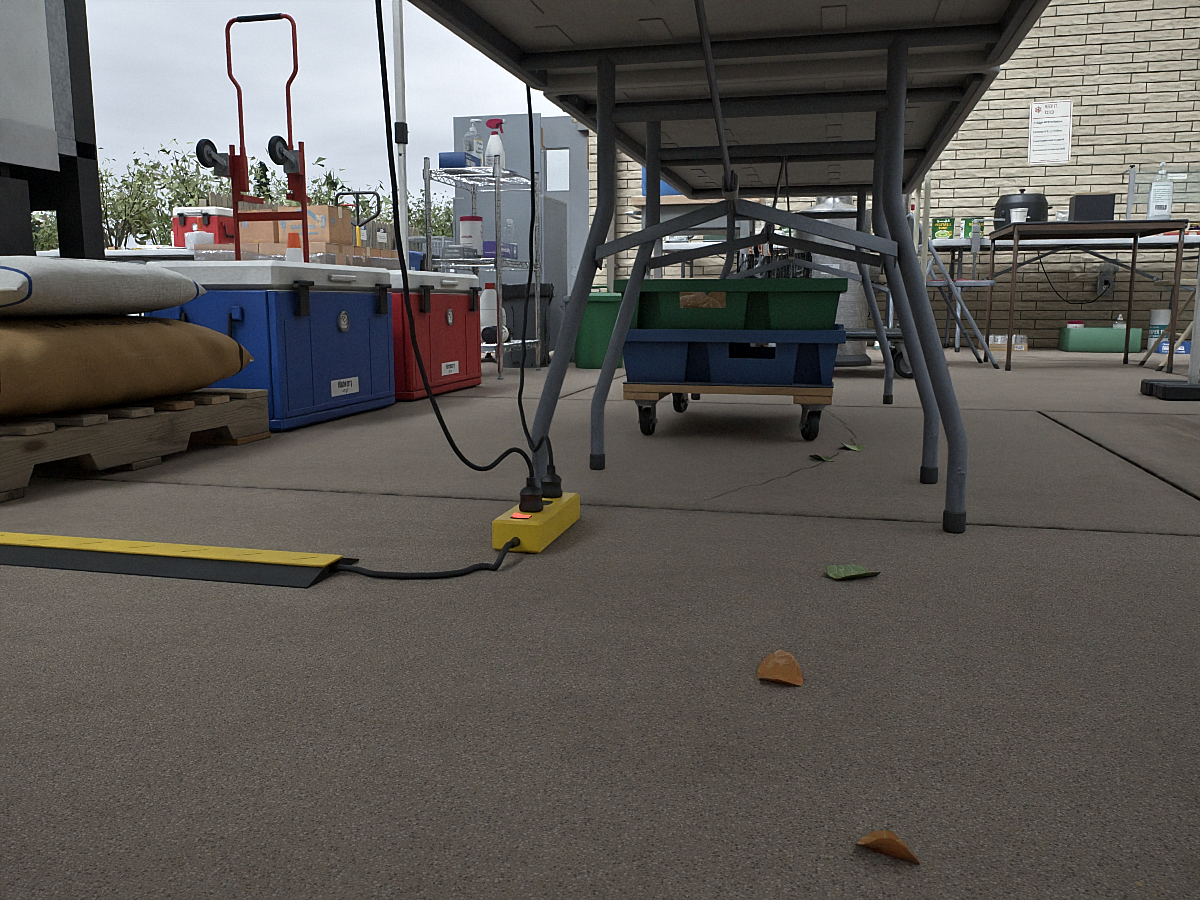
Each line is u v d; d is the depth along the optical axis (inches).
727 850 23.47
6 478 64.46
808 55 59.15
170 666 35.30
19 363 65.17
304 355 100.59
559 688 33.29
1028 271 274.35
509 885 22.06
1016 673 34.61
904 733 29.81
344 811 25.27
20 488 65.64
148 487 69.26
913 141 91.03
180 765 27.77
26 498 65.41
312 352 101.97
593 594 43.95
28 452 66.15
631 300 73.66
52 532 55.79
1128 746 28.94
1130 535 54.98
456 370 141.43
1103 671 34.80
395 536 54.81
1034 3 46.10
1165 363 182.93
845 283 86.21
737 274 125.73
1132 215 265.98
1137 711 31.40
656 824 24.63
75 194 149.43
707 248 75.31
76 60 147.59
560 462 79.94
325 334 104.60
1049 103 266.70
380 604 42.52
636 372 93.03
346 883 22.14
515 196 202.85
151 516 59.93
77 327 72.30
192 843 23.78
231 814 25.12
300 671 34.82
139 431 76.72
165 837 24.04
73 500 64.75
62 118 145.34
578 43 56.38
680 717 30.96
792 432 98.15
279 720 30.75
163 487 69.26
